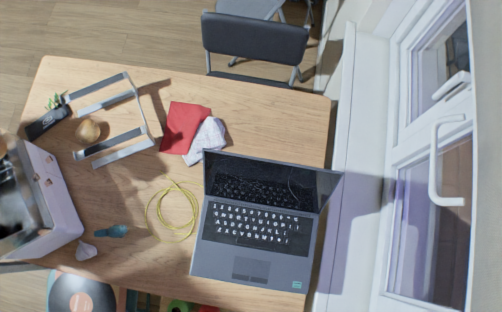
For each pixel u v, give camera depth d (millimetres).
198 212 1118
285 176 839
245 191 927
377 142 1132
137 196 1125
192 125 1153
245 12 1647
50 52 2070
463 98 719
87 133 1113
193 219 1105
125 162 1150
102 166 1145
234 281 934
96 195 1122
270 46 1295
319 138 1183
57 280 1324
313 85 2046
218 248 953
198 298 1056
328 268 1037
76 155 1022
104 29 2112
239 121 1191
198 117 1161
